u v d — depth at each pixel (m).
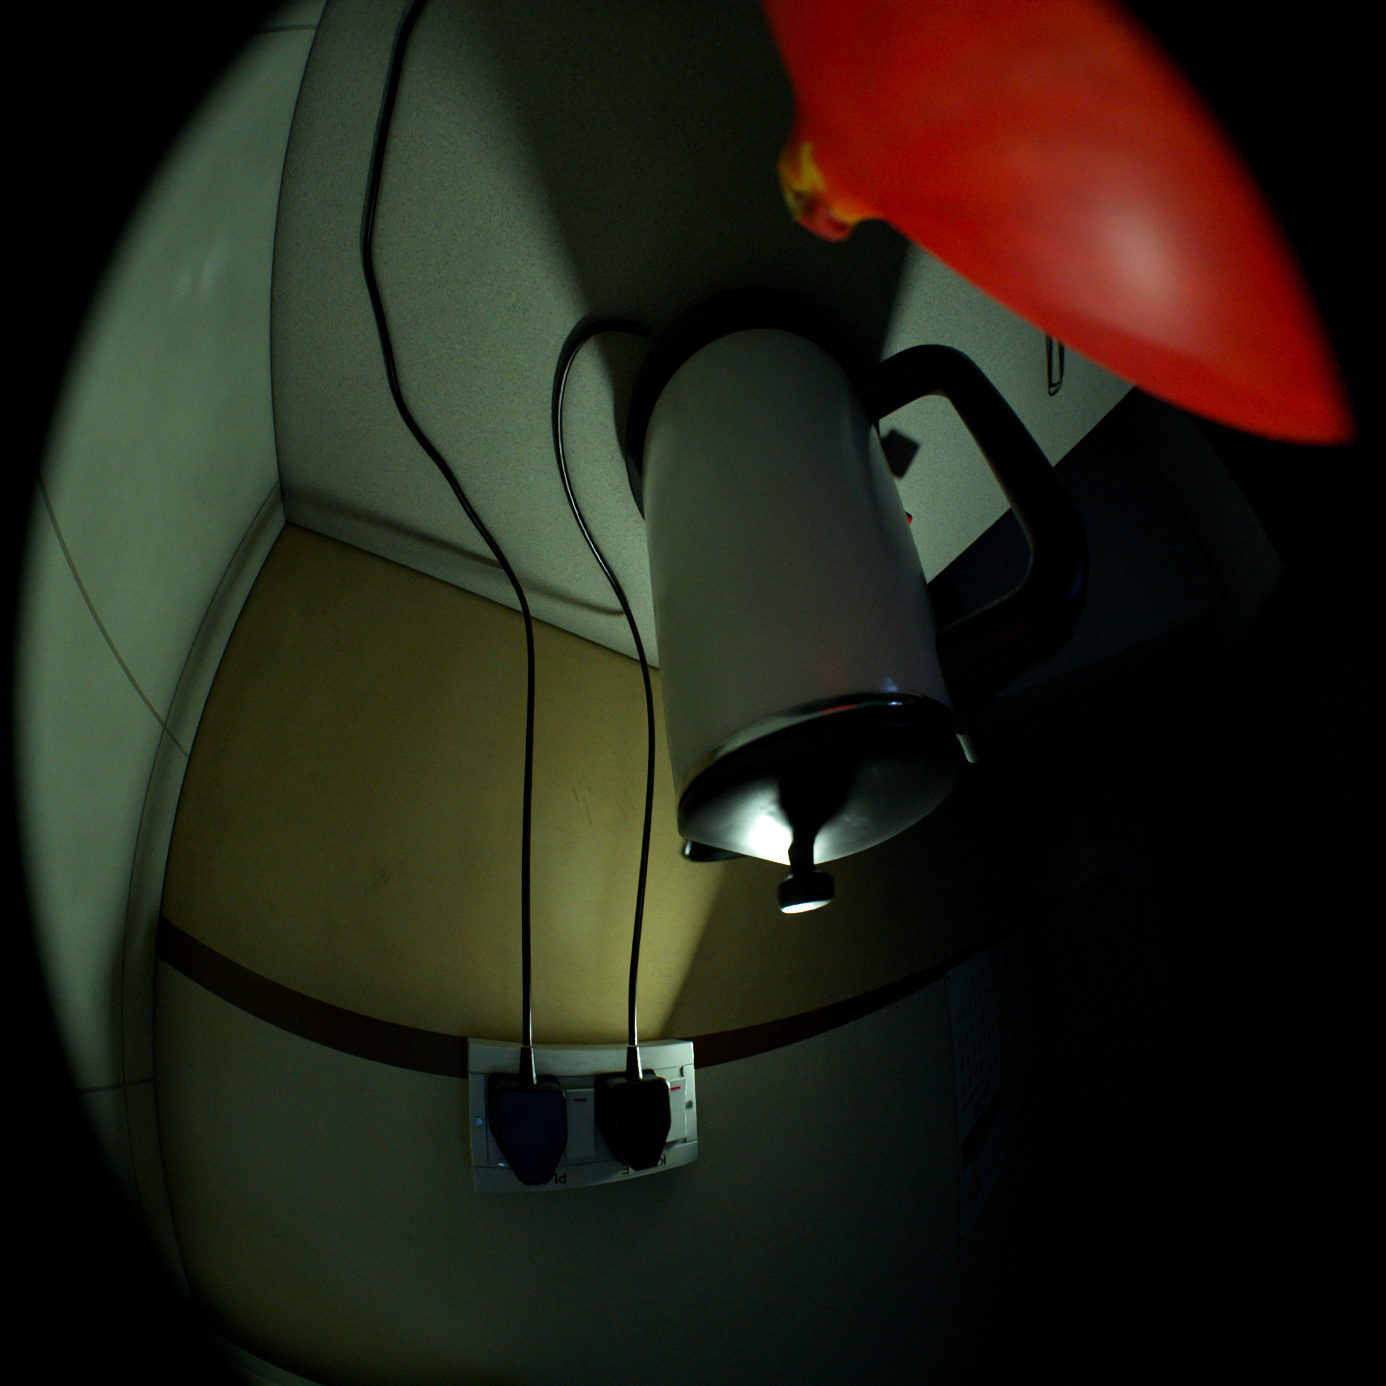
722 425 0.153
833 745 0.103
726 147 0.122
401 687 0.268
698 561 0.142
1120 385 0.167
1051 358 0.178
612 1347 0.144
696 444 0.159
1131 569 0.687
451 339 0.176
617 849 0.343
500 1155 0.167
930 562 0.345
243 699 0.168
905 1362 0.212
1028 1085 0.730
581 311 0.185
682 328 0.183
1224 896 1.335
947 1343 0.246
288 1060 0.120
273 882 0.155
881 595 0.115
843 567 0.117
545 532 0.302
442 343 0.176
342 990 0.167
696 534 0.146
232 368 0.084
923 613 0.122
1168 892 0.761
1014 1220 0.484
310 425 0.174
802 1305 0.229
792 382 0.154
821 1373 0.183
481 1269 0.136
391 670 0.266
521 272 0.159
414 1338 0.073
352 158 0.065
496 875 0.271
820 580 0.116
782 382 0.153
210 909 0.109
